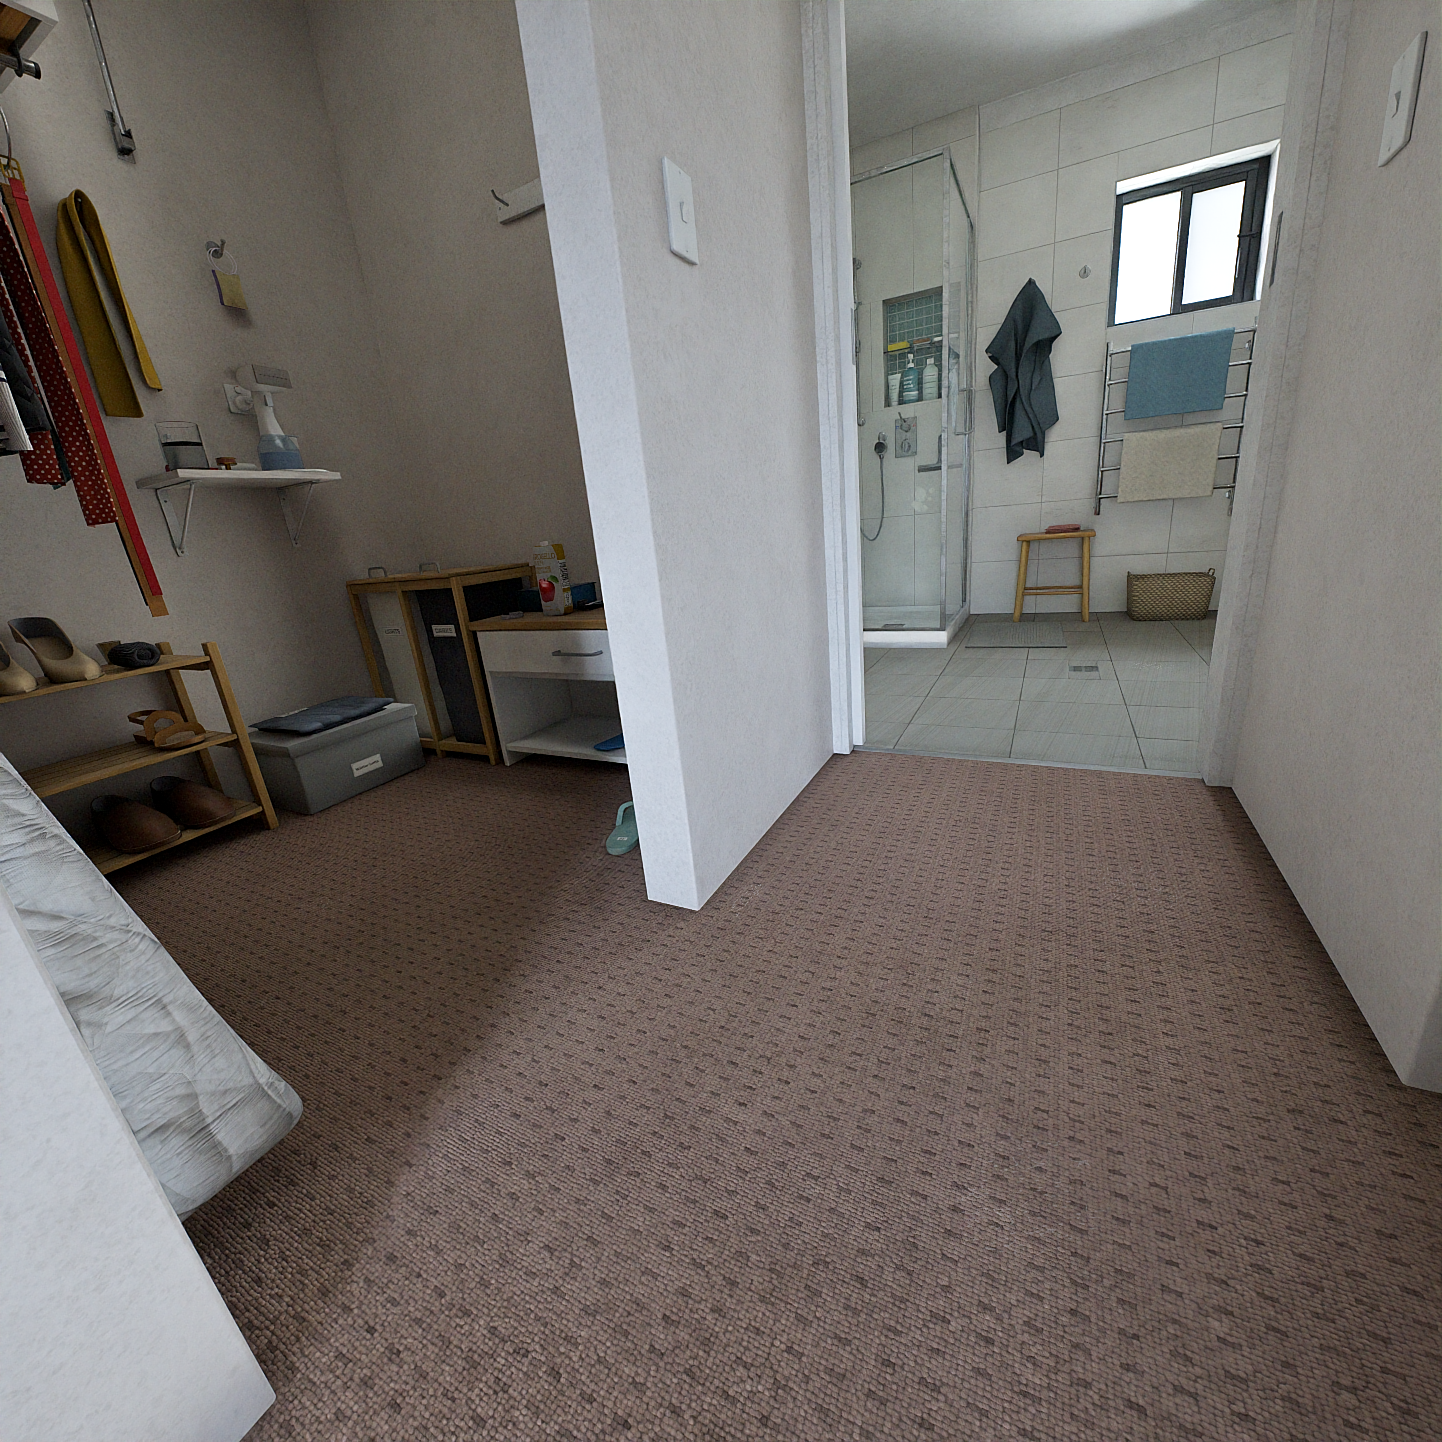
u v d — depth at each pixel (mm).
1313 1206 562
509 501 2027
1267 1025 756
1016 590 3297
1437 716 653
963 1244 564
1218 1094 677
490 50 1589
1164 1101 676
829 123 1322
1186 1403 448
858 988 885
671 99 880
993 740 1742
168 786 1627
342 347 1971
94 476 1194
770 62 1153
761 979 921
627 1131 705
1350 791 829
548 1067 802
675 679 987
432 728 2016
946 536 2763
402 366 2056
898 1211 597
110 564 1510
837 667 1678
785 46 1207
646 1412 473
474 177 1723
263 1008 957
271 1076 666
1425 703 675
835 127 1339
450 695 1975
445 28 1625
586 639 1599
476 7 1570
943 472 2680
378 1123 743
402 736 1911
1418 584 702
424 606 1893
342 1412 487
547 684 2042
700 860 1097
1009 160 2956
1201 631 2749
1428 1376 445
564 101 767
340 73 1813
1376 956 737
